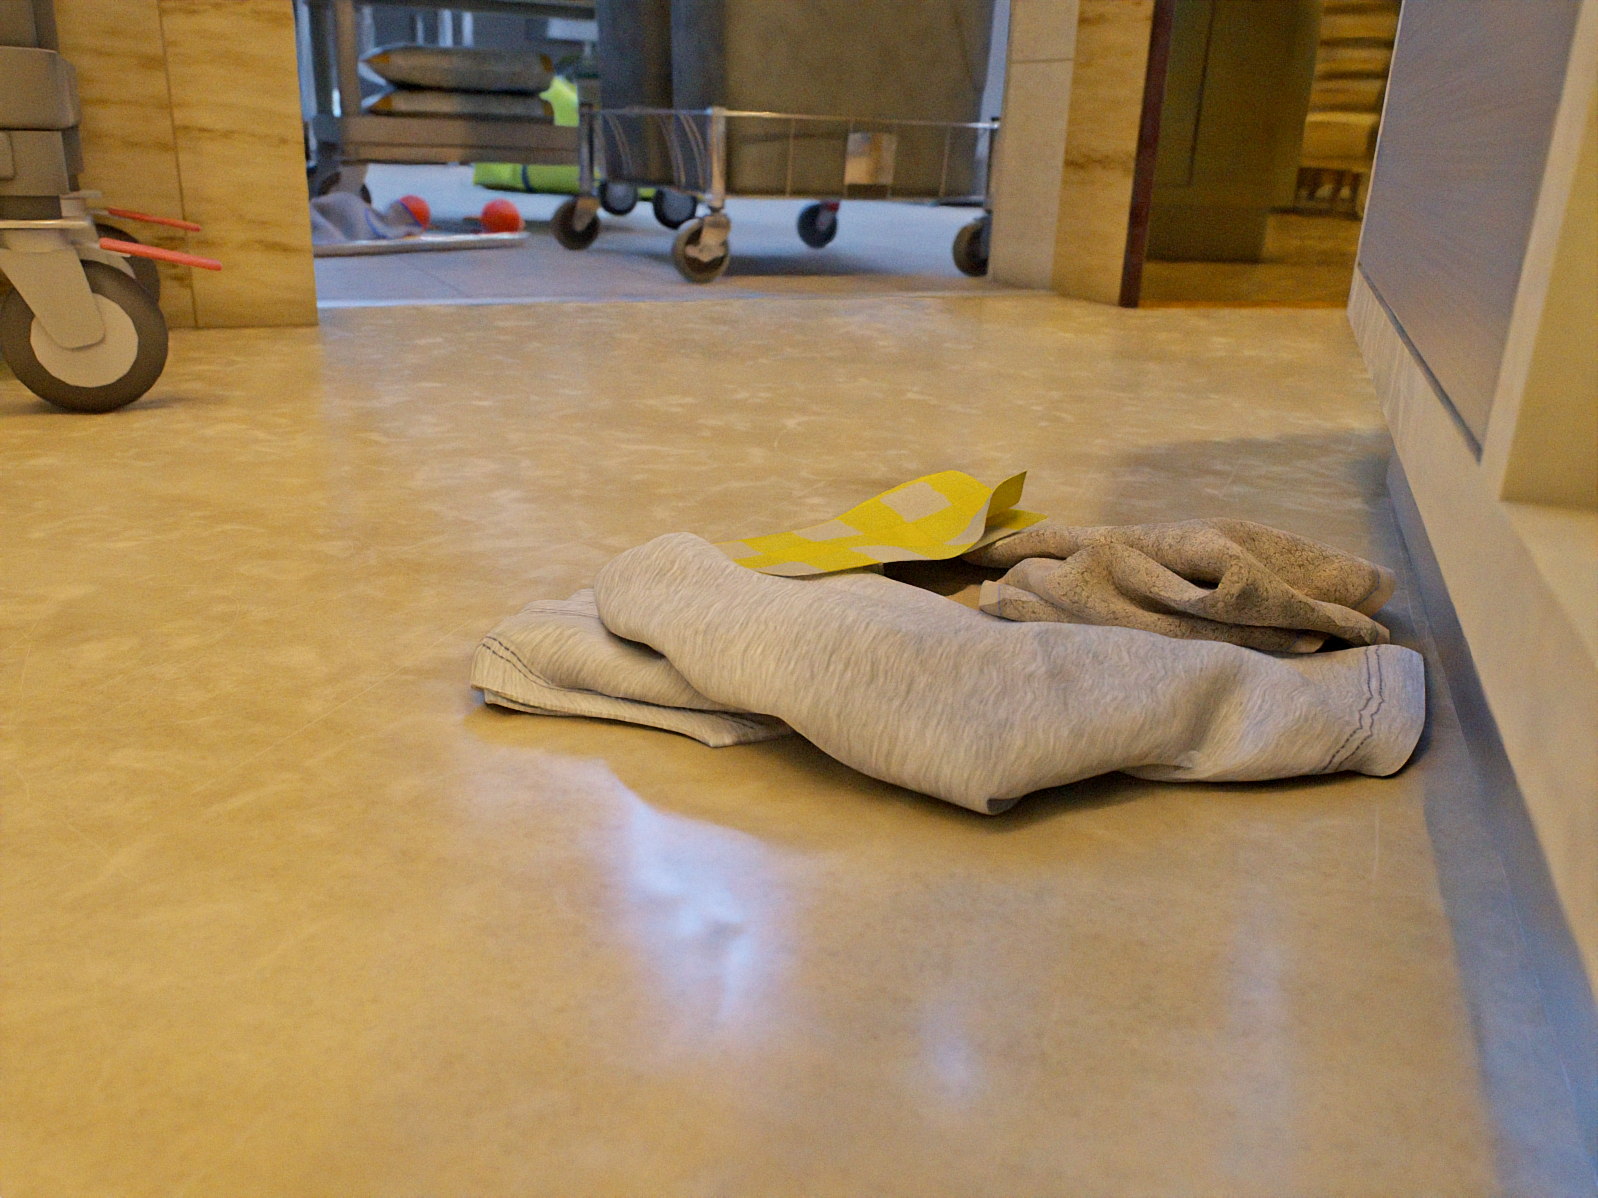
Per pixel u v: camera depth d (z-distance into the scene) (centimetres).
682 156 185.7
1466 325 33.6
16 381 96.7
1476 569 27.2
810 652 41.6
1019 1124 27.4
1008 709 39.9
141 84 115.5
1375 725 44.5
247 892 34.4
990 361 122.7
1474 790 42.7
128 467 74.7
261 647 50.3
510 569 60.2
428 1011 30.1
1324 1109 28.1
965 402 102.9
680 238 173.3
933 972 32.2
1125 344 136.7
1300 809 41.0
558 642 45.9
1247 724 43.3
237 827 37.5
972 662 41.3
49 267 82.8
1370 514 75.3
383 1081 27.9
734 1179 25.6
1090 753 39.7
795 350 124.5
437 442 83.4
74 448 78.4
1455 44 46.0
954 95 187.5
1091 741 39.9
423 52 245.2
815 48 174.6
